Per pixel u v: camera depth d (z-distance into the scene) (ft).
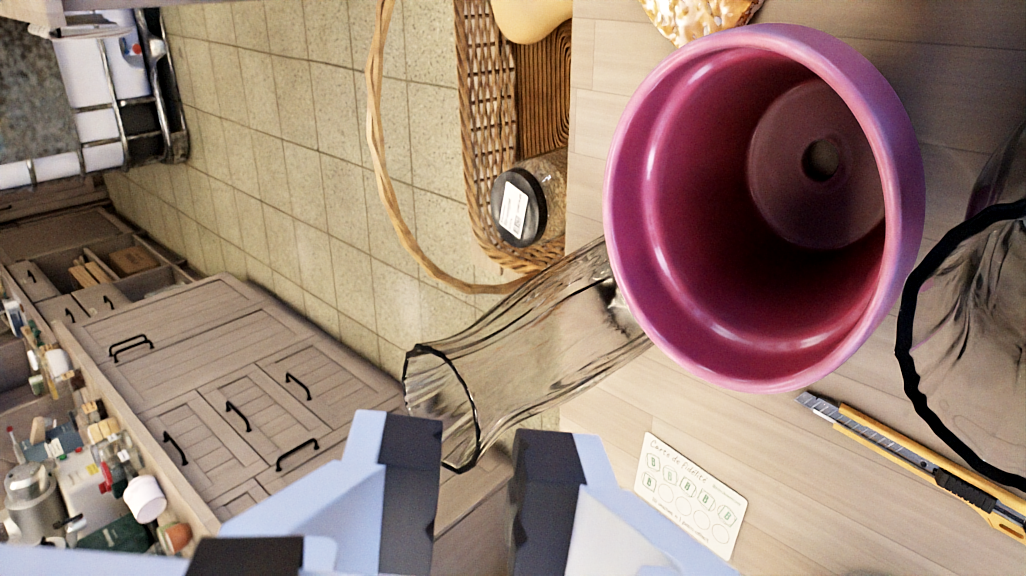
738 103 1.159
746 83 1.101
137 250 14.144
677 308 1.148
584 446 0.345
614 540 0.293
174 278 13.261
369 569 0.308
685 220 1.196
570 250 1.736
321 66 7.824
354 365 8.483
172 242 13.752
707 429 1.579
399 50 6.704
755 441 1.492
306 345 8.922
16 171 9.833
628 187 1.111
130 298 12.781
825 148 1.212
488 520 6.583
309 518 0.255
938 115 1.073
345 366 8.464
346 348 9.328
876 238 1.110
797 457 1.428
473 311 7.029
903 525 1.302
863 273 1.037
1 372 11.503
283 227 9.771
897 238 0.790
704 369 1.047
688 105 1.075
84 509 8.195
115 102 10.488
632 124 1.024
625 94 1.484
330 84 7.792
